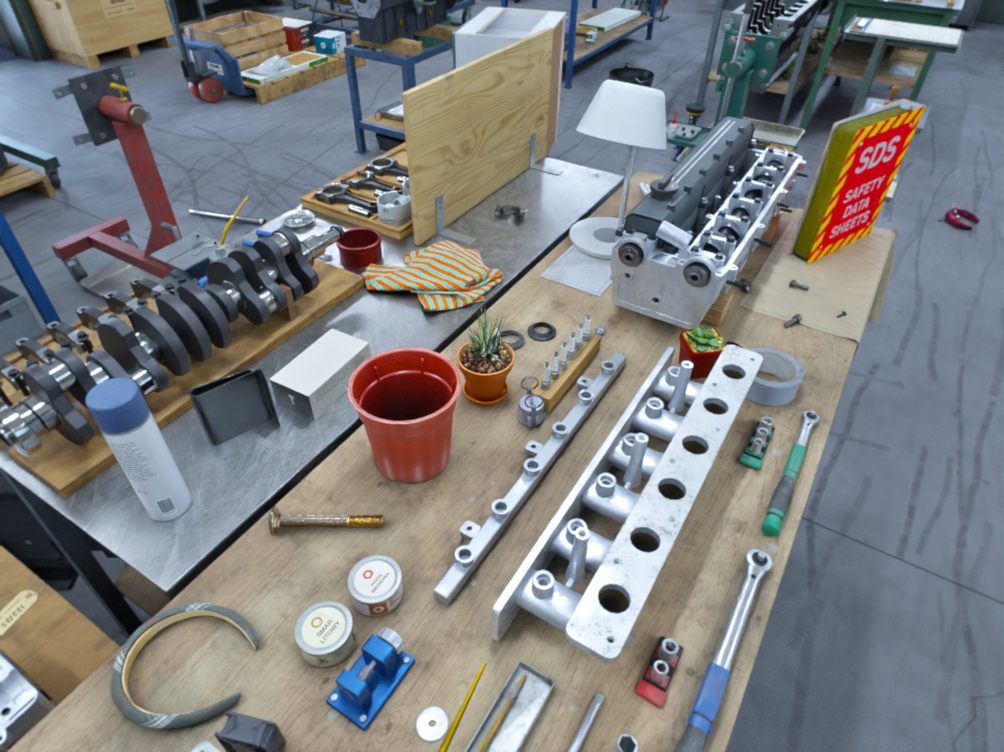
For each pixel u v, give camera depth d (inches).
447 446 39.29
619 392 45.91
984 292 117.44
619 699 30.11
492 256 61.95
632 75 189.75
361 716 29.08
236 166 156.67
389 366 39.74
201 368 48.11
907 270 122.91
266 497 40.26
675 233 45.94
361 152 162.79
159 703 29.87
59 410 39.25
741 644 32.12
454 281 56.26
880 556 75.84
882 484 83.93
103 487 40.78
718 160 55.14
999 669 65.94
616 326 51.74
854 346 49.98
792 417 44.12
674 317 48.77
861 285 56.18
